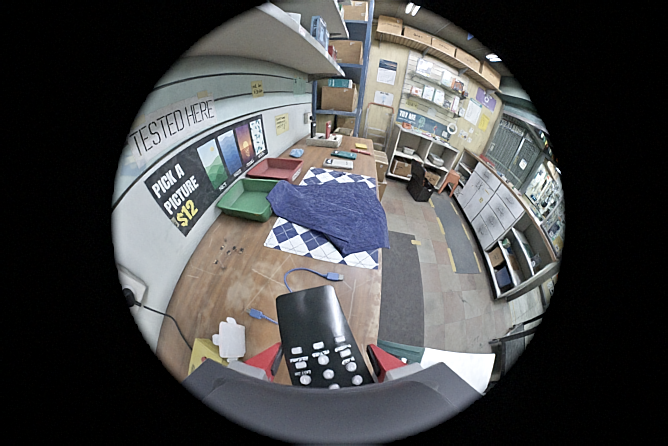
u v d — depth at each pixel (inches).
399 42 28.38
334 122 74.78
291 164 22.03
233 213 14.00
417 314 32.82
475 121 47.43
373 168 25.46
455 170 77.43
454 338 25.10
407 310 33.96
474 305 31.72
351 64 24.41
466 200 64.35
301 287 10.46
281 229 14.14
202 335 5.48
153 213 5.06
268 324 7.98
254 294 9.38
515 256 30.88
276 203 15.00
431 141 58.59
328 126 28.21
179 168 7.21
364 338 8.00
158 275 5.22
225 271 10.12
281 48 7.77
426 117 59.64
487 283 37.15
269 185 17.28
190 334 4.95
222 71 6.20
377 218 16.17
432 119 59.39
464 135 58.03
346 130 70.89
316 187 19.26
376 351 2.52
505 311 24.96
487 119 41.56
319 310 3.39
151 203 4.73
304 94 27.61
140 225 3.61
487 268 41.67
